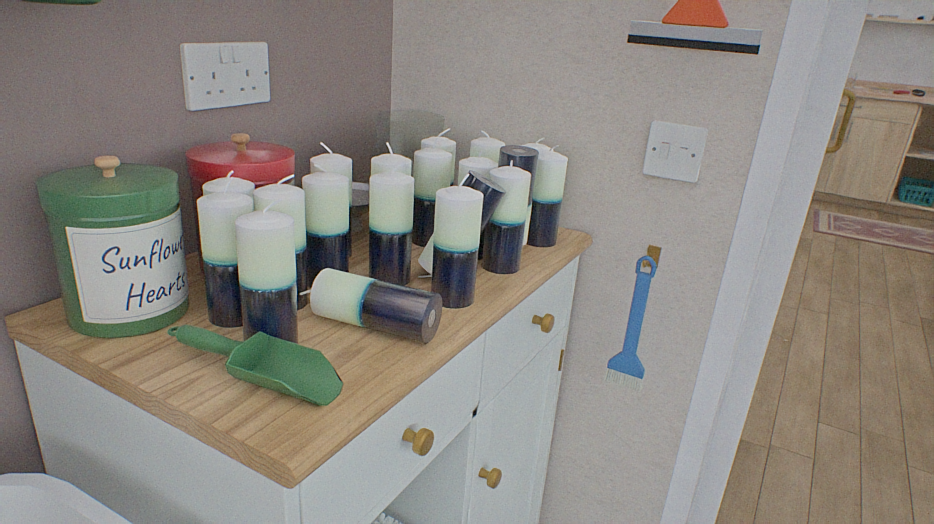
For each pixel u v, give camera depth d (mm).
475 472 942
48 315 719
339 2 1060
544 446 1248
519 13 1066
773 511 1721
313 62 1043
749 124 941
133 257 657
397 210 804
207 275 701
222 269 691
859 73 4849
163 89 824
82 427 706
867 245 3890
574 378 1235
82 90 736
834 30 1100
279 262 634
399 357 684
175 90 839
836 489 1819
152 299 686
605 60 1018
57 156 731
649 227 1066
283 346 649
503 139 1153
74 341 672
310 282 826
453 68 1160
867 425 2123
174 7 808
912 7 4570
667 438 1172
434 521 982
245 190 728
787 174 1207
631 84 1009
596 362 1199
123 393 624
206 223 673
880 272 3471
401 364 672
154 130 828
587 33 1019
